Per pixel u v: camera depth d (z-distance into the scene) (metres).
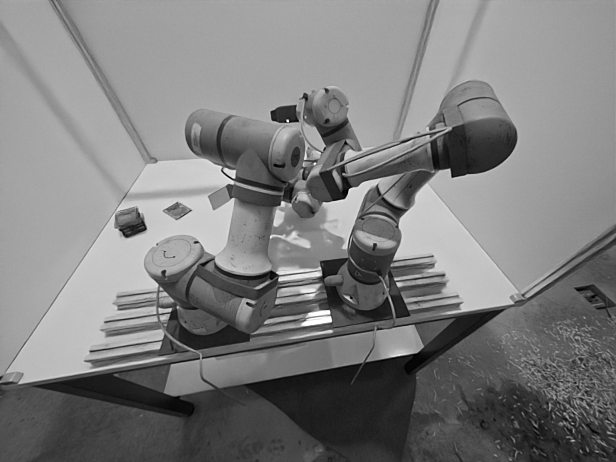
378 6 0.782
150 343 0.488
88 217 0.701
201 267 0.358
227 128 0.314
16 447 1.018
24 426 1.066
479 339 1.340
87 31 0.721
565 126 0.473
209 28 0.757
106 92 0.822
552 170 0.504
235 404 1.122
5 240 0.495
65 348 0.504
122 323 0.511
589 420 1.091
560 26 0.466
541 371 1.216
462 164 0.289
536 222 0.547
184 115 0.928
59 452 1.007
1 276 0.482
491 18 0.606
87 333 0.525
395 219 0.475
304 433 1.051
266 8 0.743
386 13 0.798
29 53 0.587
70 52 0.705
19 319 0.505
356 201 0.859
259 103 0.937
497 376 1.214
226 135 0.313
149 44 0.763
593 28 0.420
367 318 0.517
